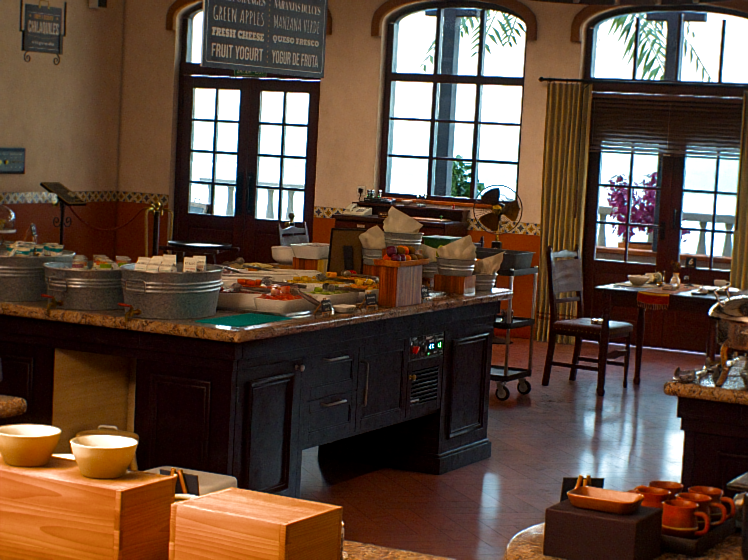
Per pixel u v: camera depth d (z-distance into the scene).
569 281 12.582
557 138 14.881
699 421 6.244
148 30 16.822
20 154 15.700
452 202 15.464
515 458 9.599
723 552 3.768
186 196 16.840
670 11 14.614
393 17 15.794
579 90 14.737
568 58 14.886
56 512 3.199
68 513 3.186
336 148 15.959
